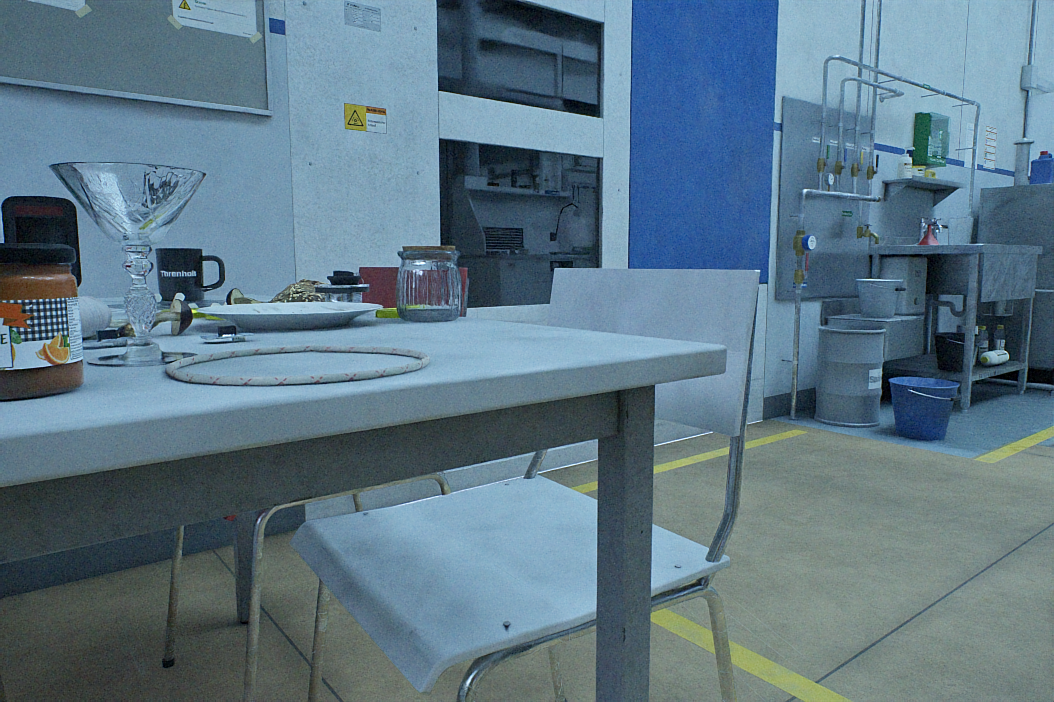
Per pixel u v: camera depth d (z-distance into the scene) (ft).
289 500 1.404
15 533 1.132
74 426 1.029
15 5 5.344
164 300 4.236
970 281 12.300
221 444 1.156
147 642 5.009
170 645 4.696
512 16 10.577
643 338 2.138
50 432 1.010
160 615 5.392
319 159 6.928
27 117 5.486
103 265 5.887
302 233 6.892
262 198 6.623
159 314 2.212
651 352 1.806
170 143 6.110
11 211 2.770
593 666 4.701
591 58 11.597
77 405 1.146
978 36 15.783
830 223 12.643
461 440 1.643
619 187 9.446
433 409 1.397
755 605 5.532
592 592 2.577
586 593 2.570
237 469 1.336
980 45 15.890
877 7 12.597
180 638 5.061
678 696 4.375
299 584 5.908
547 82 11.090
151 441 1.091
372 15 7.123
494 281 10.817
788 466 9.290
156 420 1.093
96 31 5.671
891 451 10.016
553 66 11.134
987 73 16.255
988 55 16.199
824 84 11.731
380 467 1.520
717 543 2.820
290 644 4.979
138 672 4.642
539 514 3.355
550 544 3.008
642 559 2.033
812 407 12.923
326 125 6.940
